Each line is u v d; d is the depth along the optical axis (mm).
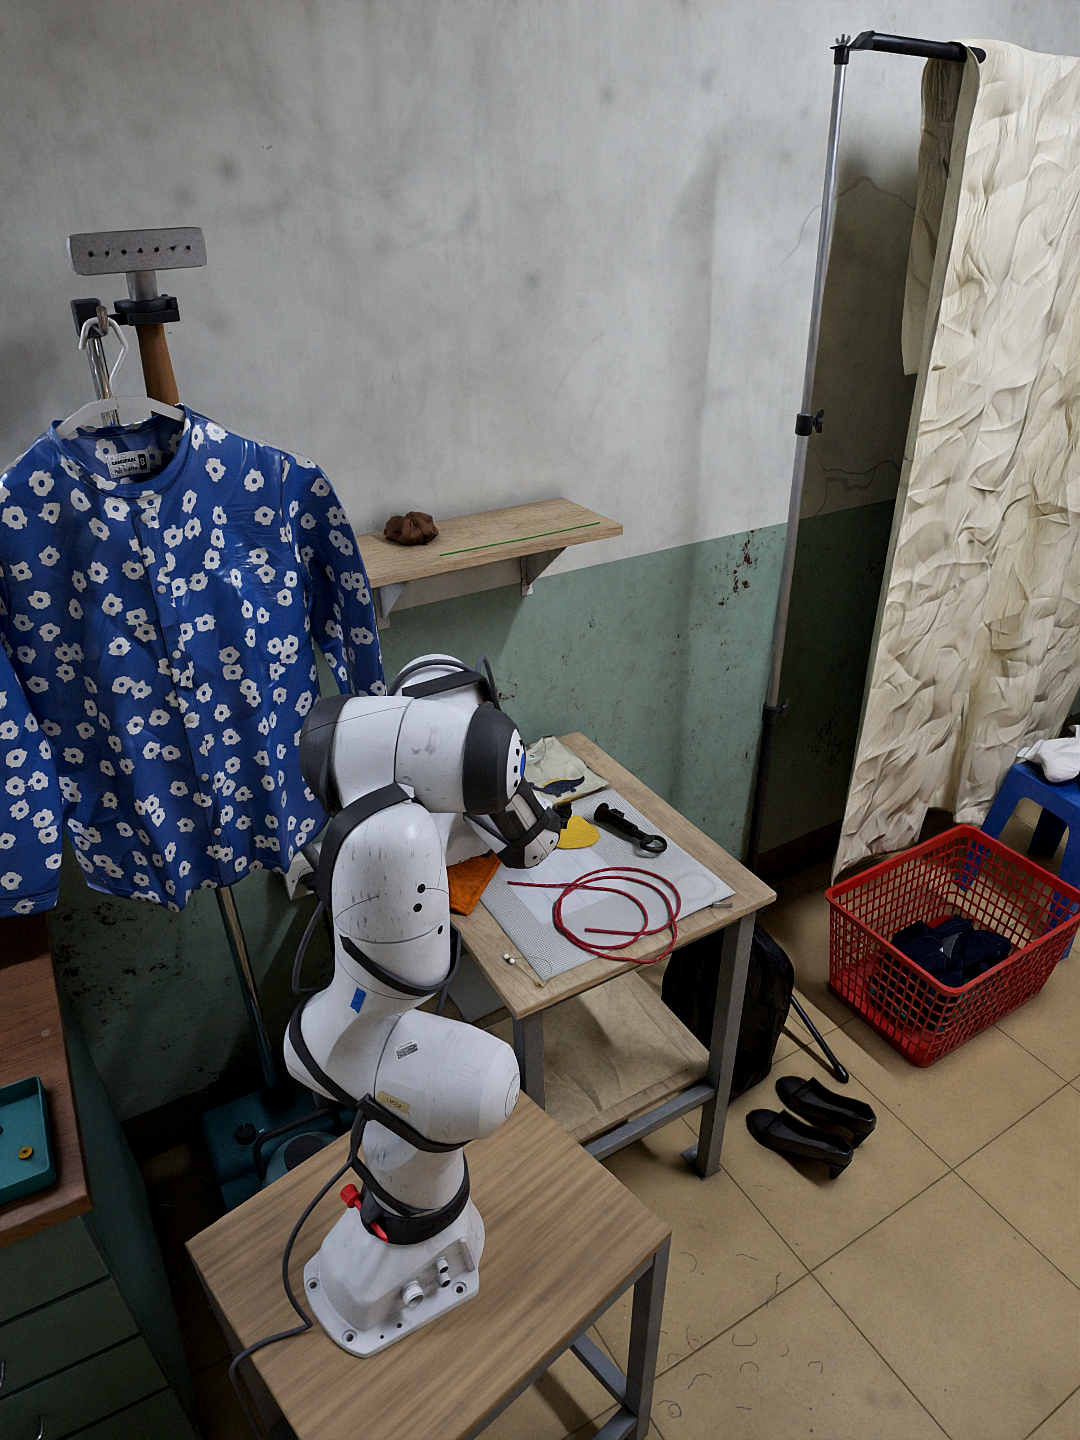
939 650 2095
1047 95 1555
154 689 1106
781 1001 1863
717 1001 1585
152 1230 1668
